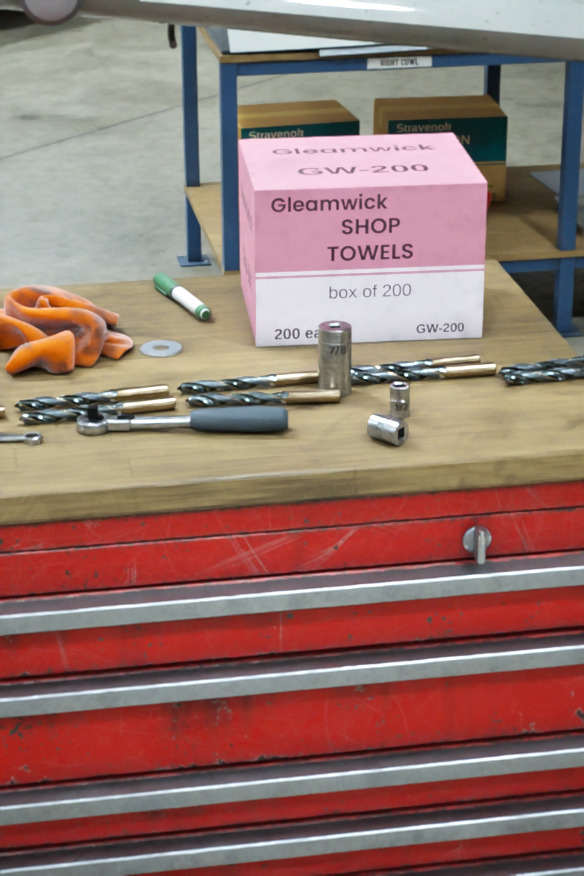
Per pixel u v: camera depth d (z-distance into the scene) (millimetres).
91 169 6777
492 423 1936
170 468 1842
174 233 6121
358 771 1948
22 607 1831
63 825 1941
